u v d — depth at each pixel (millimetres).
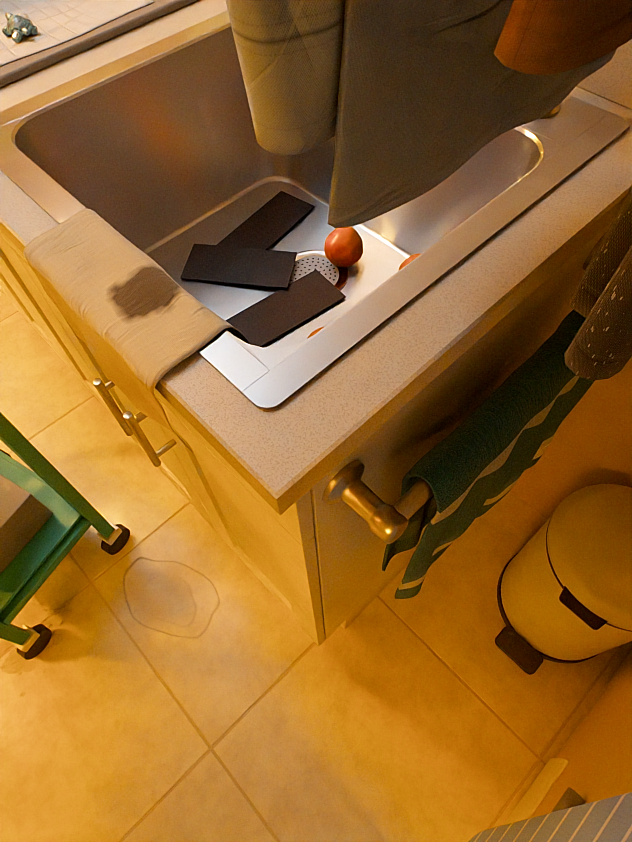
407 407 523
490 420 528
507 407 536
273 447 416
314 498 496
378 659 1173
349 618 1147
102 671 1180
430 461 510
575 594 882
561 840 583
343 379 447
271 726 1114
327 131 300
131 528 1348
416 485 507
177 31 771
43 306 1091
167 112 784
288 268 845
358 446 492
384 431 519
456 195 734
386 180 358
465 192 720
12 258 912
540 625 1052
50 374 1607
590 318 237
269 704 1135
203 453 680
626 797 535
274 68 263
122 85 719
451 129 371
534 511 1334
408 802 1040
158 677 1171
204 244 885
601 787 810
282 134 294
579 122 616
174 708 1137
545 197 556
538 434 679
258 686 1154
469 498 602
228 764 1082
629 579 866
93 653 1199
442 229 787
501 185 675
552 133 607
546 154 588
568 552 903
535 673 1148
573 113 625
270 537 693
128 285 500
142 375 458
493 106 412
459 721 1107
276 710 1129
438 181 404
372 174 342
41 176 598
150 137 788
